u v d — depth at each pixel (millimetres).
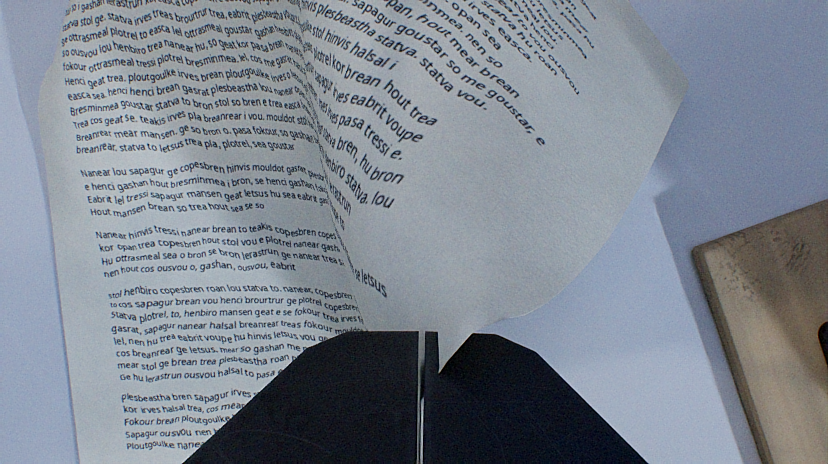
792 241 198
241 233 207
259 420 75
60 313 222
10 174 219
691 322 210
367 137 113
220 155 199
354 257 110
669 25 204
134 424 222
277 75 174
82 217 213
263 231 205
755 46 203
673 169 207
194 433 221
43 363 224
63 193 213
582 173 119
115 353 221
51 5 214
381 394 80
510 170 109
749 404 204
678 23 203
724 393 211
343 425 75
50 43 215
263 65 176
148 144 202
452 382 83
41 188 219
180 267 214
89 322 220
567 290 212
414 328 102
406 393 81
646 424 214
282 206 199
